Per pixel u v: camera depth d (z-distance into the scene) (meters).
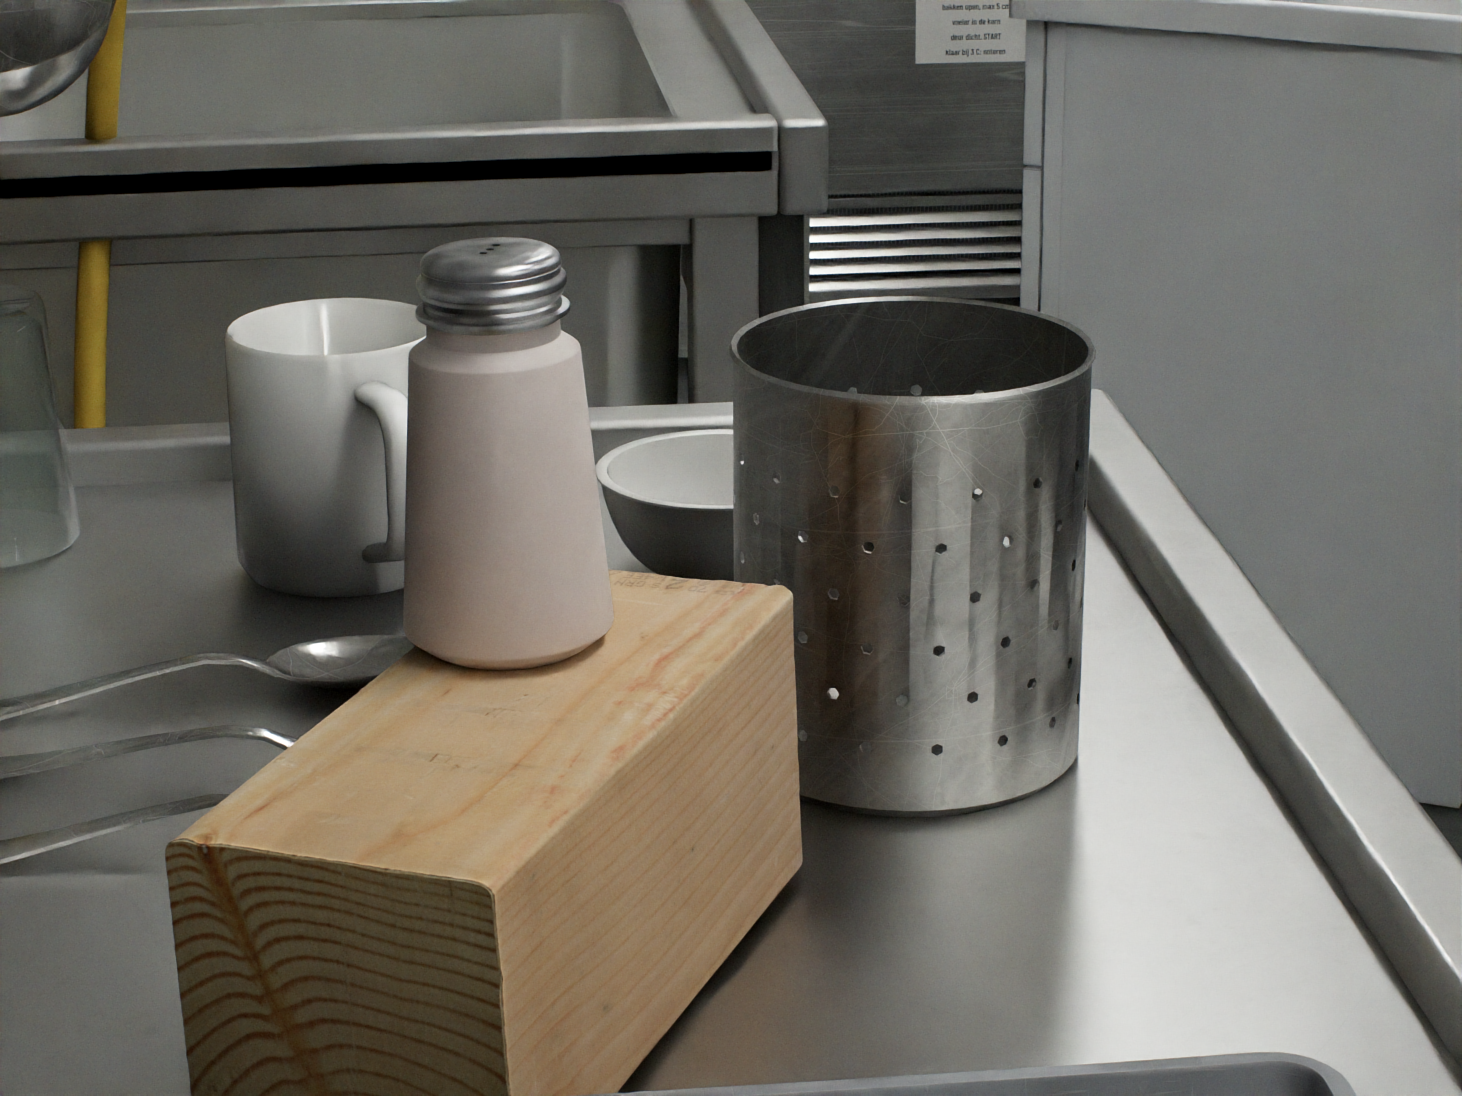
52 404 1.196
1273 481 3.068
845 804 0.951
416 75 2.352
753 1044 0.819
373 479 1.121
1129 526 1.157
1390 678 3.084
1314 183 2.955
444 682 0.823
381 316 1.173
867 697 0.937
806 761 0.954
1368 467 3.024
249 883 0.730
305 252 1.841
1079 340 0.965
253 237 1.835
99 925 0.886
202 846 0.731
